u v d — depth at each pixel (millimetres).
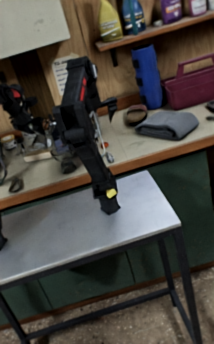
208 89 1671
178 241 1084
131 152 1457
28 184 1449
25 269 1047
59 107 912
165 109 1772
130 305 1674
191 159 1466
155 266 1730
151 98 1774
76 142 953
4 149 1876
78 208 1257
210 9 1670
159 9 1729
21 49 1426
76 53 1770
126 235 1061
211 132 1425
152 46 1668
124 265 1696
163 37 1796
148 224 1079
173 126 1420
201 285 1811
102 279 1719
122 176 1456
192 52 1854
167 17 1623
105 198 1154
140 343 1620
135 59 1694
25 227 1240
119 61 1820
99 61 1805
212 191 2260
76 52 1767
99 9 1592
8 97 1246
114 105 1205
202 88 1665
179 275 1885
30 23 1386
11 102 1290
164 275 1770
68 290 1720
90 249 1049
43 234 1176
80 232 1133
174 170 1480
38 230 1204
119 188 1302
